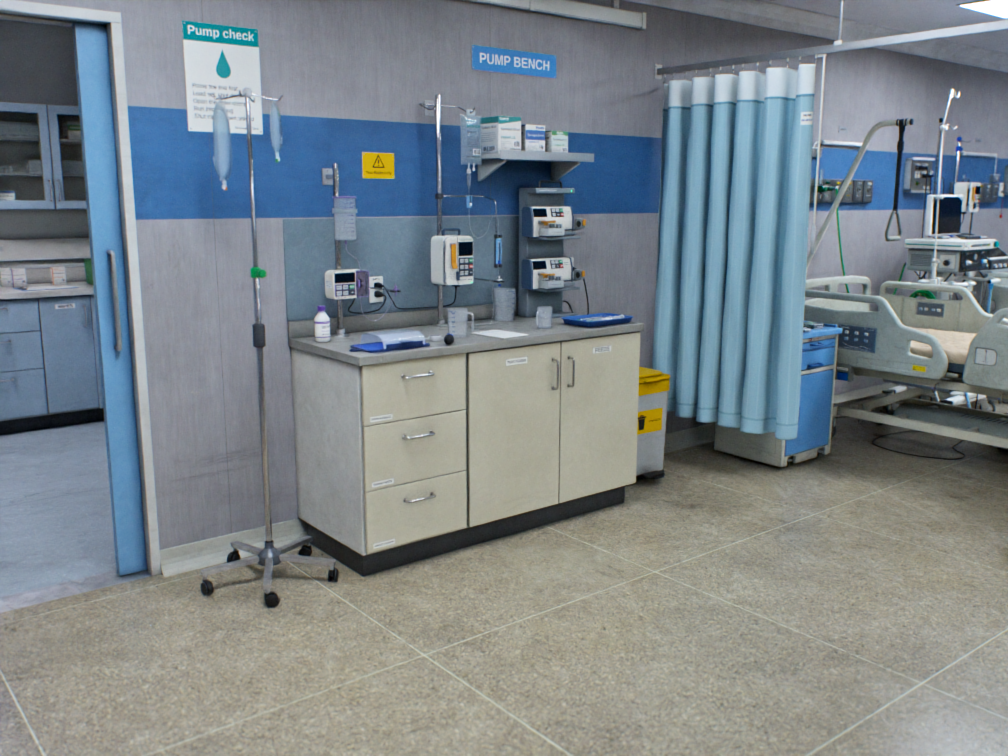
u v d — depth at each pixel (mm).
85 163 3376
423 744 2563
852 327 5344
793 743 2572
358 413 3524
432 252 4150
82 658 3034
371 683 2883
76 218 6416
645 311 5264
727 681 2900
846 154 6277
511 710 2734
